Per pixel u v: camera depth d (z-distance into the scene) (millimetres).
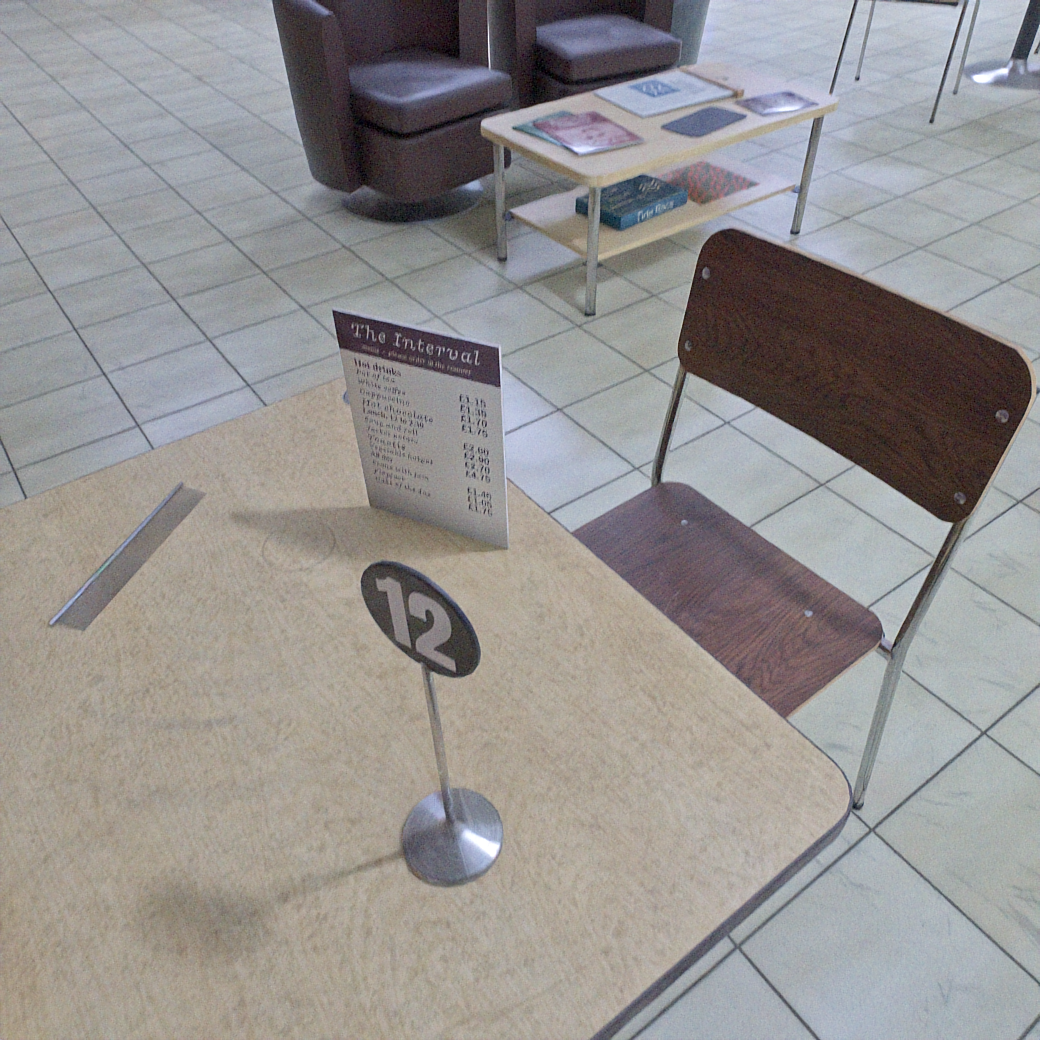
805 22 4925
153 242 2973
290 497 829
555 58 3083
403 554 768
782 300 1025
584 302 2596
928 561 1767
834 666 1023
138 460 877
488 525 760
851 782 1404
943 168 3296
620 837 568
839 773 599
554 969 508
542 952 516
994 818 1353
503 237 2753
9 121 3951
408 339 659
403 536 785
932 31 4718
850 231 2912
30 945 526
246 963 515
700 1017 1155
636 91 2682
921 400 924
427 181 2847
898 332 925
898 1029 1139
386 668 675
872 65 4289
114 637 704
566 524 1874
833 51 4485
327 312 2586
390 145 2749
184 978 510
